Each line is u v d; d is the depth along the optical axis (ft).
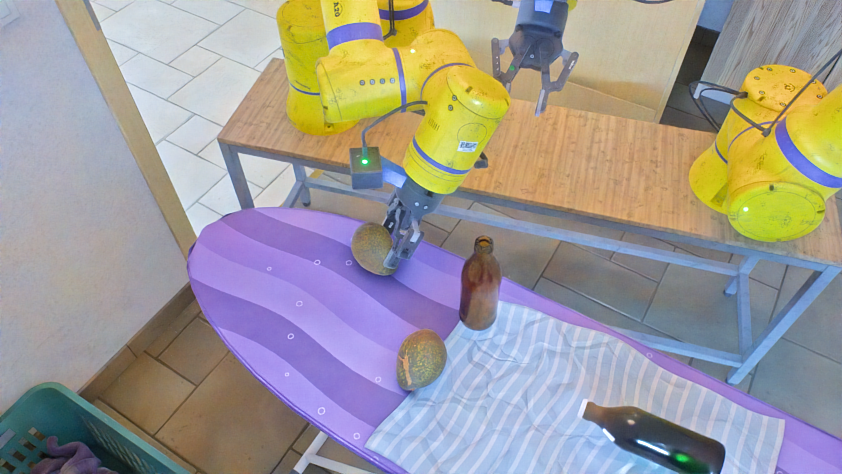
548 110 5.343
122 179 5.069
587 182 4.822
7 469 5.243
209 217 7.230
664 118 8.285
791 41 7.322
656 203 4.688
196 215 7.249
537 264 6.813
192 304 6.499
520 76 6.829
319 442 5.515
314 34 4.488
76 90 4.380
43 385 5.023
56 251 4.800
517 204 4.789
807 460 2.893
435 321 3.351
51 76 4.177
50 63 4.133
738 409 3.039
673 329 6.312
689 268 6.780
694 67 8.964
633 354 3.223
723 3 8.767
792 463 2.883
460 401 3.068
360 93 3.056
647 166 4.928
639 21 5.717
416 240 3.190
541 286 6.637
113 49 9.241
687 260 6.301
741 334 5.798
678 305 6.488
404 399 3.078
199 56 9.131
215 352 6.156
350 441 2.968
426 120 2.958
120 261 5.427
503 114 2.881
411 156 3.045
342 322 3.348
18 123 4.113
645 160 4.970
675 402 3.063
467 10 6.574
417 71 3.080
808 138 3.446
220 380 5.971
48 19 3.999
